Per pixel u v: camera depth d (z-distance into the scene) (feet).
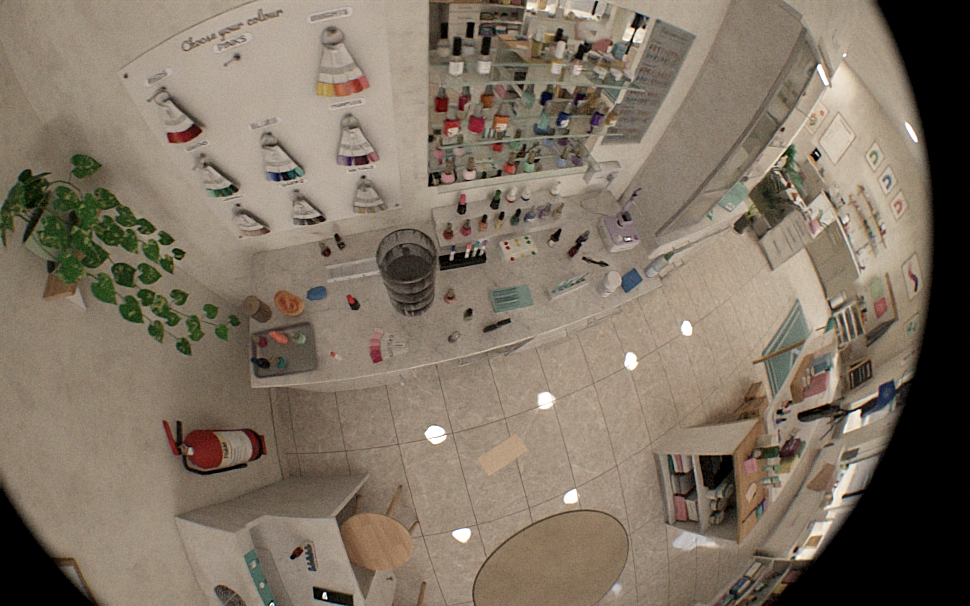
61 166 1.008
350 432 4.423
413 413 4.677
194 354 2.783
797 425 1.521
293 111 1.766
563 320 2.771
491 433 4.474
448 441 4.403
